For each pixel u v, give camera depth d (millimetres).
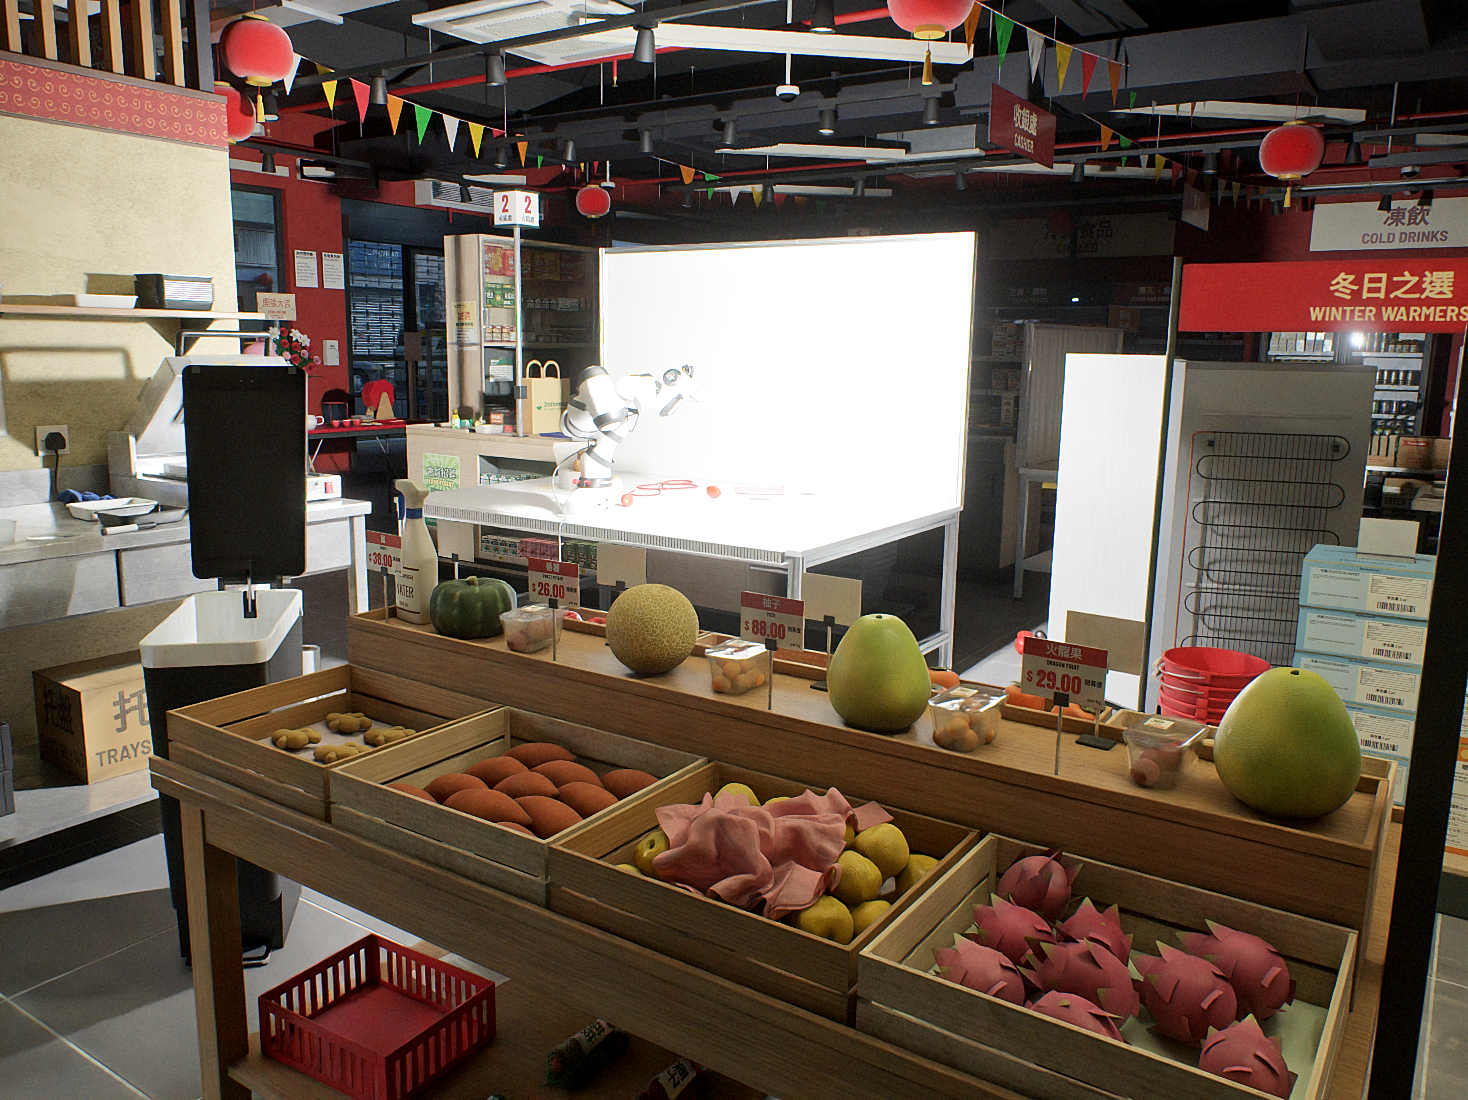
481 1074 1805
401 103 6322
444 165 8257
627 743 1641
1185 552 3546
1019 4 6219
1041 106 5923
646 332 5292
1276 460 3429
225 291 3660
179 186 3496
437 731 1659
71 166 3229
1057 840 1302
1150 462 4013
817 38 5086
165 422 3268
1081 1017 994
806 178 8504
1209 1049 976
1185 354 10936
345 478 10320
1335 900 1143
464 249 6879
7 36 3093
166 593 2904
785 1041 1109
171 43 3467
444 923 1439
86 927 2615
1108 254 11335
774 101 6572
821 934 1169
